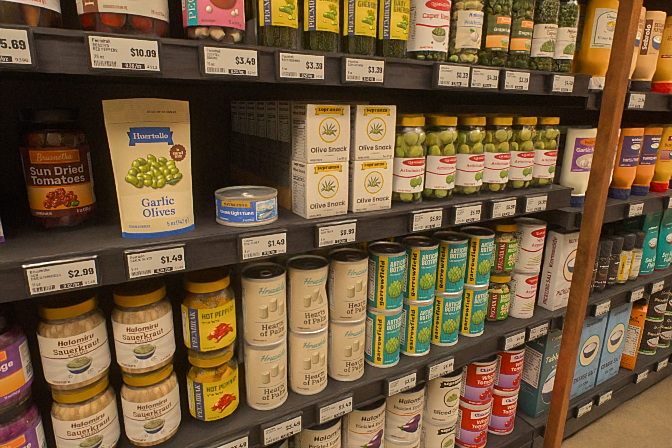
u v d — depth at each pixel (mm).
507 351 954
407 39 619
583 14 881
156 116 496
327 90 927
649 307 1322
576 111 1511
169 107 500
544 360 1025
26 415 500
